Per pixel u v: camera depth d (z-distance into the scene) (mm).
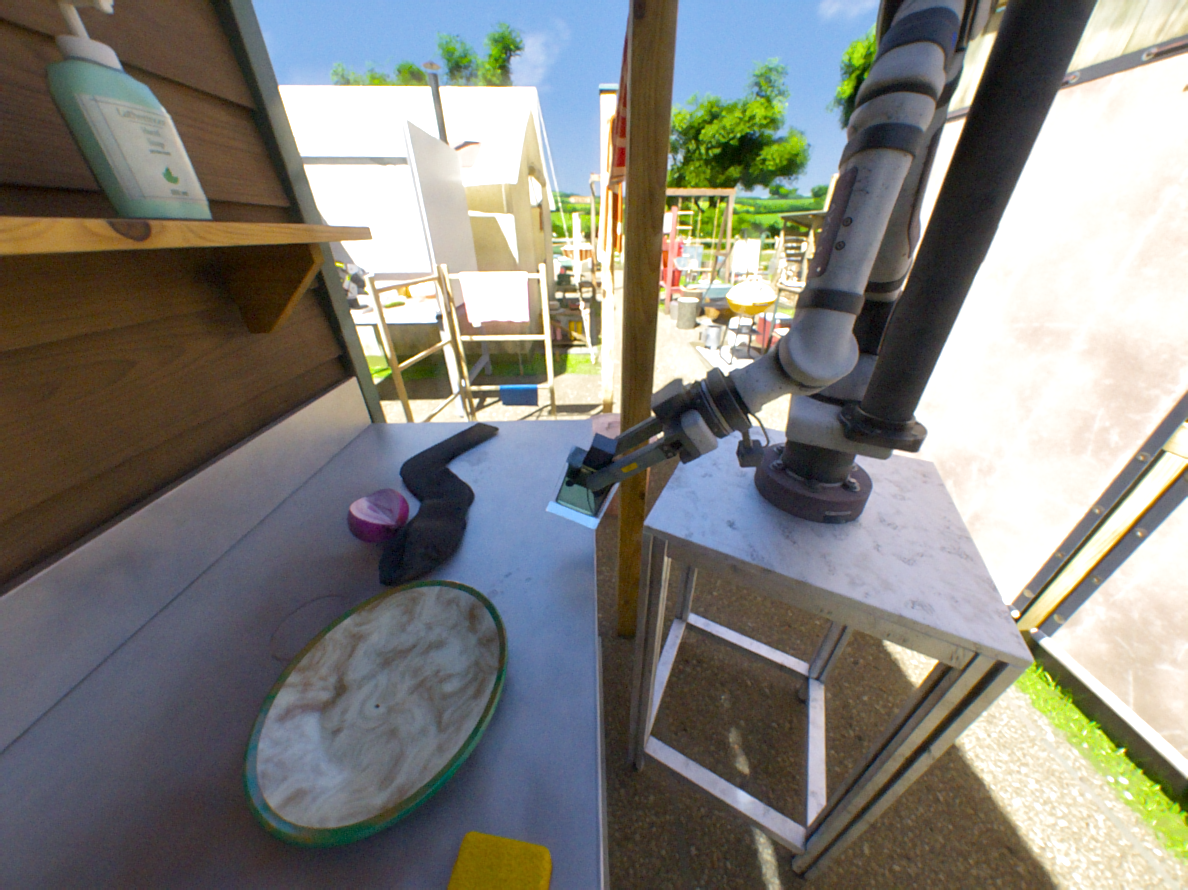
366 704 310
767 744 1001
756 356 4130
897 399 398
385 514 472
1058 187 1069
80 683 330
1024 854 817
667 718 1056
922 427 420
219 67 490
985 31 1277
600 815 255
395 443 711
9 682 289
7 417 308
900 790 534
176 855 238
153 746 289
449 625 371
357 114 3712
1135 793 904
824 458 536
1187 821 856
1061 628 1082
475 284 1955
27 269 320
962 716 434
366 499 492
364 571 442
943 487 624
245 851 240
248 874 231
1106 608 985
